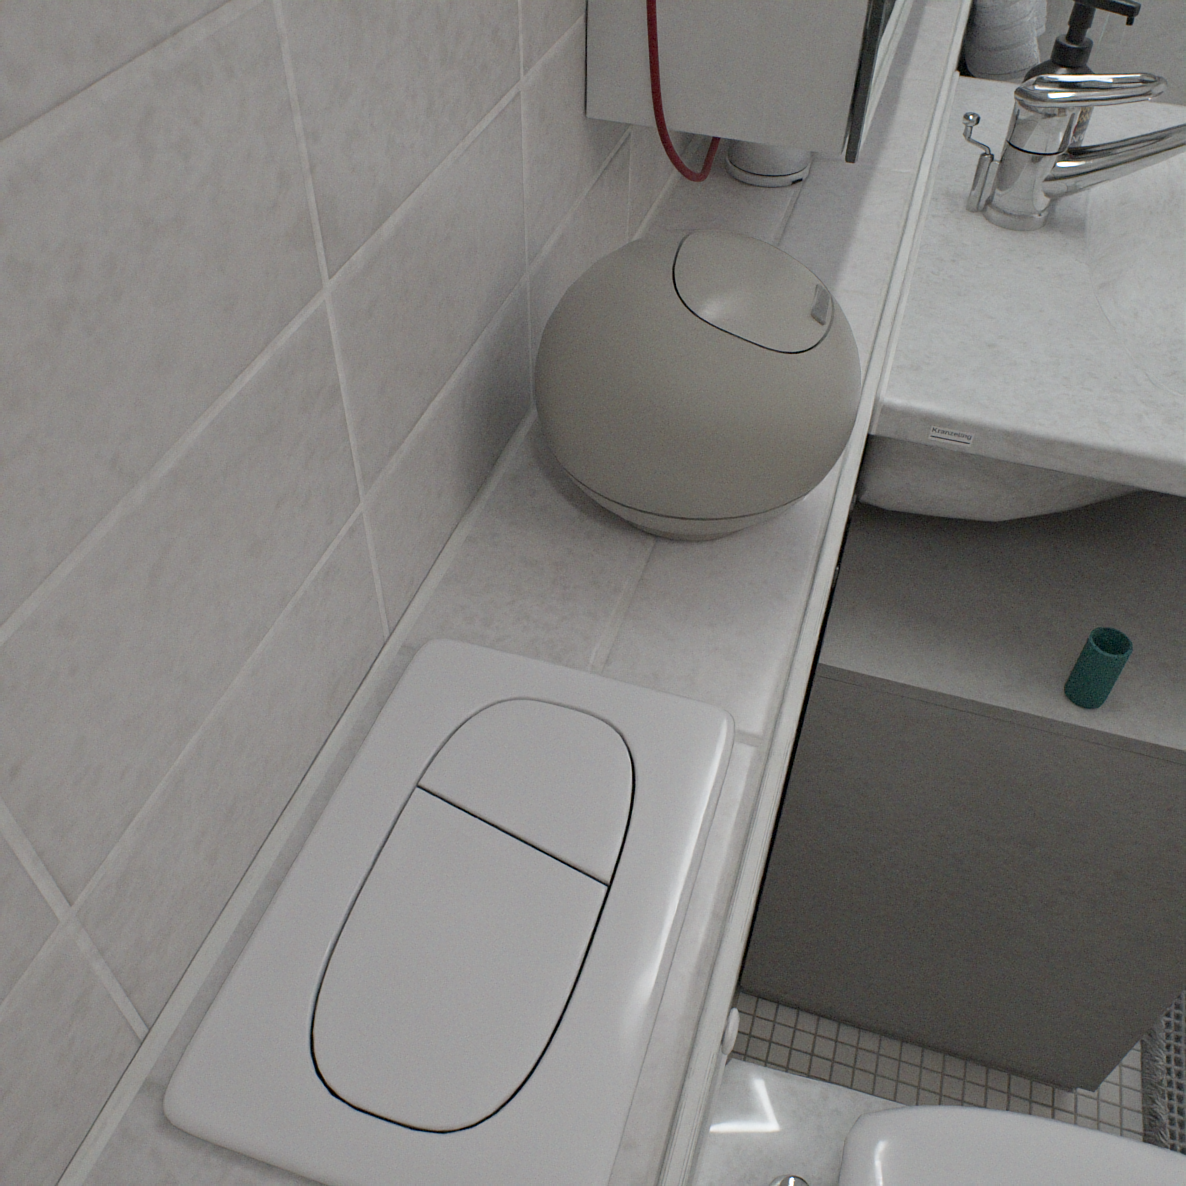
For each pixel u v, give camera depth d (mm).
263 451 381
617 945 421
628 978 412
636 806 464
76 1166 369
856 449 648
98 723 326
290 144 354
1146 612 949
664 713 499
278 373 379
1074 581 974
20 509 276
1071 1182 782
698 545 588
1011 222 975
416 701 501
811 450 521
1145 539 1014
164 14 285
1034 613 946
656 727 493
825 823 1048
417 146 440
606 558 580
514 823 457
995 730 895
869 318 748
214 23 306
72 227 271
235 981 408
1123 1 899
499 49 496
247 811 431
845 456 645
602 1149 370
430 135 449
